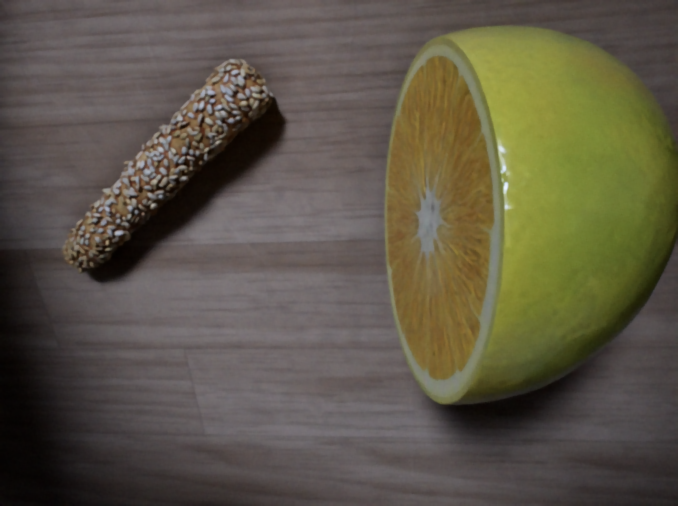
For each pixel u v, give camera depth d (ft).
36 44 0.555
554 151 0.314
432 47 0.415
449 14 0.505
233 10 0.523
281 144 0.574
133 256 0.651
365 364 0.685
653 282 0.361
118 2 0.530
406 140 0.484
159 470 0.804
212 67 0.547
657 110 0.363
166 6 0.527
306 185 0.591
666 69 0.507
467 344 0.363
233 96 0.508
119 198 0.572
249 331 0.681
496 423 0.704
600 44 0.503
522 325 0.326
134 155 0.596
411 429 0.722
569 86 0.333
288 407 0.727
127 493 0.833
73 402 0.763
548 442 0.708
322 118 0.558
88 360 0.728
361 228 0.606
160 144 0.544
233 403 0.734
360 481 0.772
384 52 0.525
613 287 0.331
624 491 0.731
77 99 0.576
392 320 0.653
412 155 0.468
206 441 0.769
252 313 0.669
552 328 0.330
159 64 0.551
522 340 0.332
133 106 0.573
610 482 0.727
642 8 0.487
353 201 0.593
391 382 0.693
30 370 0.746
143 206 0.571
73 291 0.682
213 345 0.696
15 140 0.603
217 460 0.783
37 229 0.649
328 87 0.544
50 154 0.606
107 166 0.605
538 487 0.743
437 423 0.714
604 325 0.347
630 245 0.327
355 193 0.589
